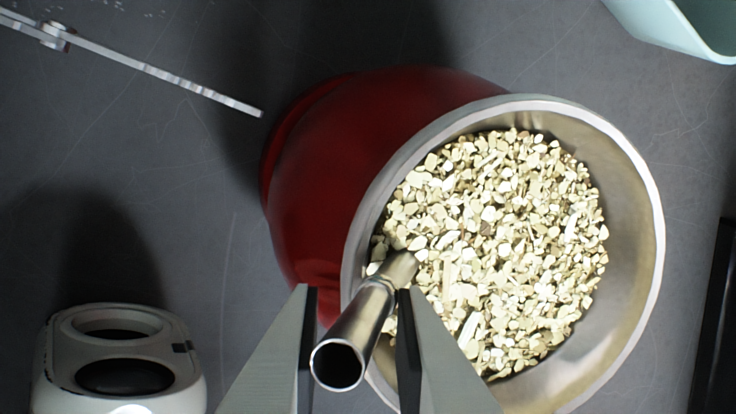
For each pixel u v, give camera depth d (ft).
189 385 0.682
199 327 0.894
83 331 0.795
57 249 0.814
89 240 0.825
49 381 0.647
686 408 1.247
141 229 0.844
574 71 1.023
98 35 0.785
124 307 0.834
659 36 0.953
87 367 0.693
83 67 0.786
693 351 1.225
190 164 0.850
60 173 0.799
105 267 0.837
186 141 0.843
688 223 1.162
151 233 0.849
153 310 0.836
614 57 1.043
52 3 0.763
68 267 0.822
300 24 0.865
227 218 0.879
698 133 1.132
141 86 0.812
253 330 0.921
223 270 0.891
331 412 0.988
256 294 0.913
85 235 0.822
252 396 0.370
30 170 0.787
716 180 1.166
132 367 0.719
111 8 0.785
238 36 0.841
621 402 1.187
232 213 0.880
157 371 0.716
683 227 1.160
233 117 0.857
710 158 1.151
